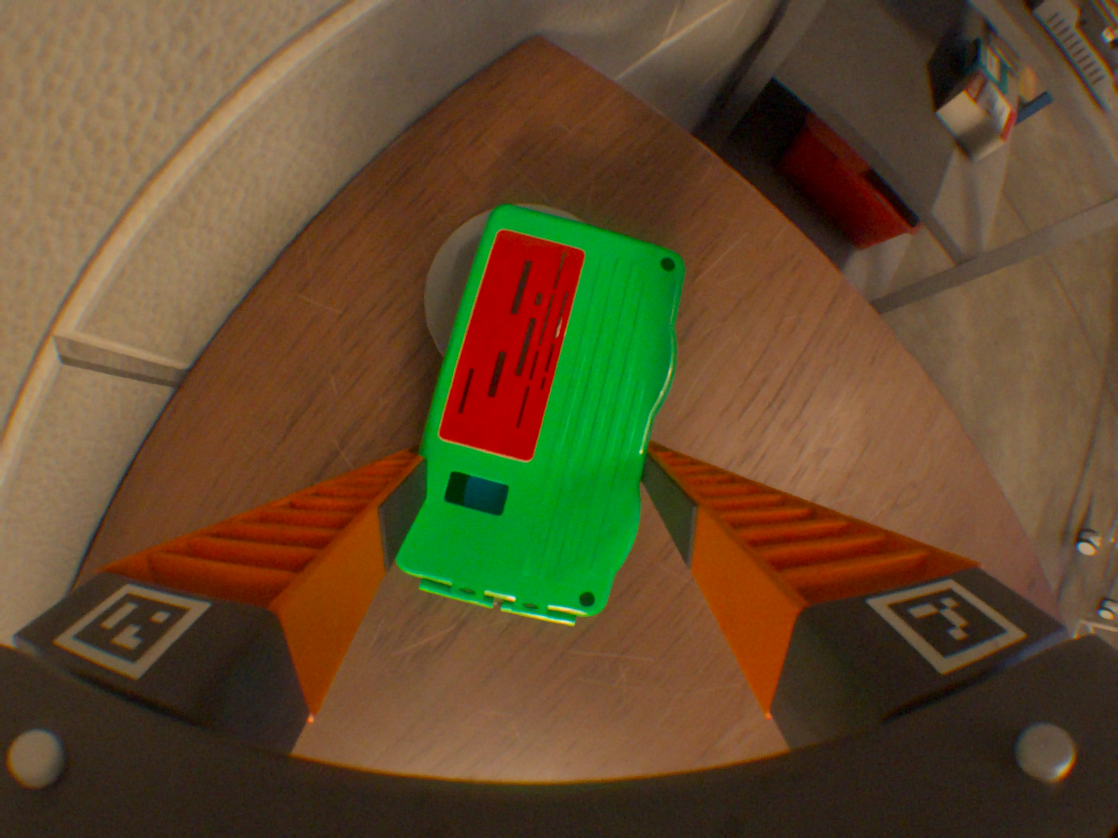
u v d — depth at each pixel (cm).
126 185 9.0
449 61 17.2
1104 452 111.7
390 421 17.5
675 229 19.1
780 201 87.6
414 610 17.1
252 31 8.8
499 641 17.3
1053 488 105.8
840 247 88.2
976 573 5.5
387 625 17.0
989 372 104.5
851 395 19.3
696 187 19.3
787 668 5.6
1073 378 110.7
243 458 16.9
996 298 107.2
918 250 104.4
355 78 13.8
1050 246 41.6
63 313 9.7
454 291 17.9
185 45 7.4
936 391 19.9
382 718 16.6
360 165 18.3
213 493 16.6
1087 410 111.0
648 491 14.5
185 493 16.5
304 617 6.1
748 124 88.6
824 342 19.3
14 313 7.4
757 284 19.2
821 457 18.9
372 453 17.4
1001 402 104.5
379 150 18.6
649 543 18.0
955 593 5.1
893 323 101.5
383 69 14.6
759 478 18.6
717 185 19.4
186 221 12.1
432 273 17.9
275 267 17.5
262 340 17.3
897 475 19.3
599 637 17.6
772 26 58.6
